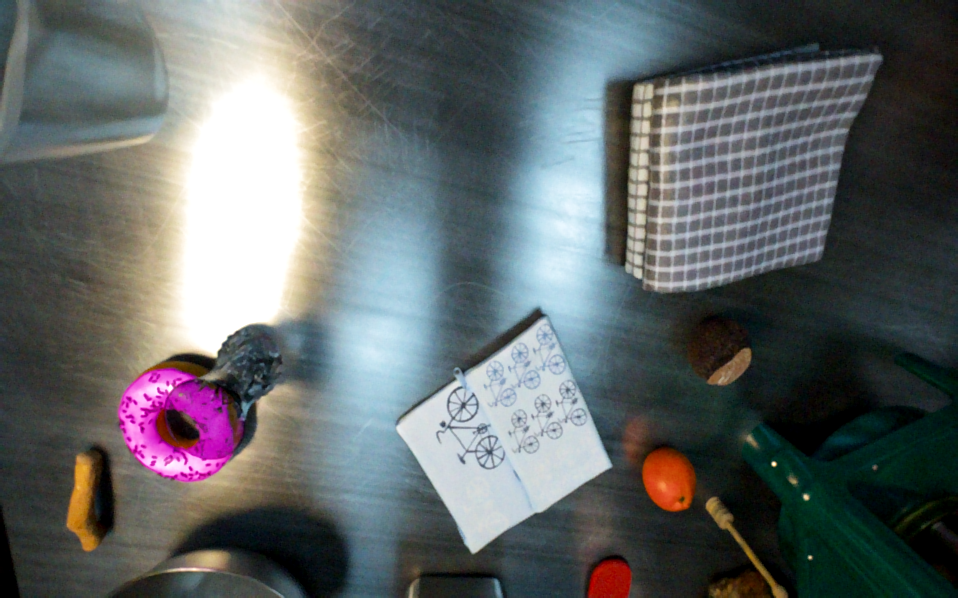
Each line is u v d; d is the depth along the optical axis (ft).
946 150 1.277
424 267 1.223
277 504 1.434
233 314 1.208
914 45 1.167
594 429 1.400
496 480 1.463
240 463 1.368
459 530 1.521
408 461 1.434
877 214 1.321
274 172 1.099
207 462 1.224
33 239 1.090
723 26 1.100
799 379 1.497
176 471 1.223
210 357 1.242
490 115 1.110
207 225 1.124
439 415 1.357
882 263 1.380
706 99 0.919
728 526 1.547
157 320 1.191
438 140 1.116
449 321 1.285
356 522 1.494
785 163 1.024
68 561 1.419
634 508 1.613
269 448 1.361
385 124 1.090
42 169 1.042
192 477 1.241
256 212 1.126
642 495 1.596
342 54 1.030
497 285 1.264
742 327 1.276
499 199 1.183
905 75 1.191
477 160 1.143
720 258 1.063
